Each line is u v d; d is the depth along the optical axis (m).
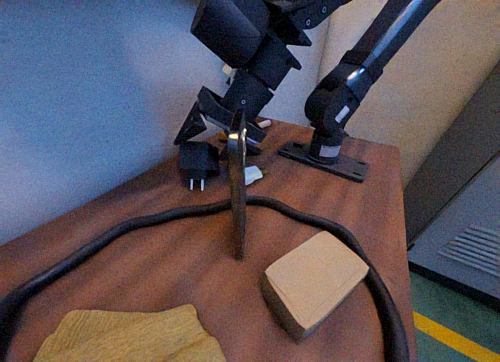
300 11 0.216
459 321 0.921
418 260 0.991
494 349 0.847
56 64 0.230
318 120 0.328
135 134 0.334
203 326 0.175
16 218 0.245
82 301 0.190
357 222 0.279
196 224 0.268
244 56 0.214
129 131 0.323
